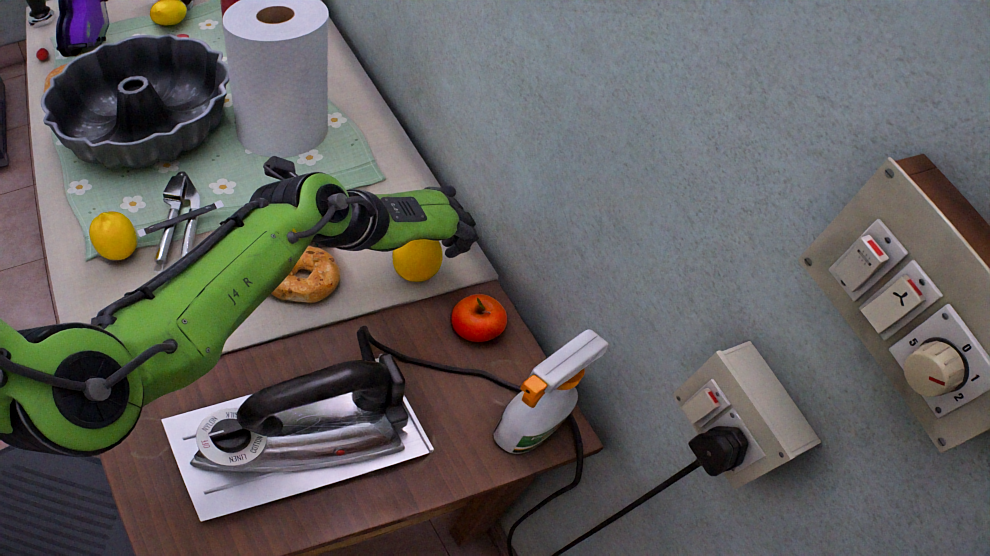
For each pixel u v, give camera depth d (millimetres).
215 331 502
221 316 511
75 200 915
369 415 743
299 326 862
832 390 487
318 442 720
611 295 729
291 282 858
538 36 668
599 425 858
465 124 894
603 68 598
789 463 557
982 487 379
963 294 327
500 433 789
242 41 809
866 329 399
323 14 845
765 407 524
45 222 895
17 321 1633
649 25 522
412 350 873
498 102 794
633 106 582
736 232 528
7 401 366
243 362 834
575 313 814
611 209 672
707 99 500
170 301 489
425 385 850
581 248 750
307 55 851
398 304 901
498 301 927
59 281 848
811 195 446
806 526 557
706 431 590
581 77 632
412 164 1025
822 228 448
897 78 350
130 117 944
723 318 578
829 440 505
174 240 901
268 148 980
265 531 727
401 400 744
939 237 330
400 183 1001
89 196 922
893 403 436
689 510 730
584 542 1042
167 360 466
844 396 478
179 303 490
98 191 929
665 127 556
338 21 1212
